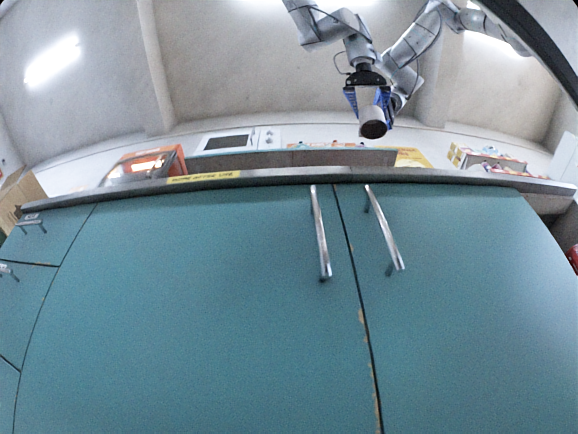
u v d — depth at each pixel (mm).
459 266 306
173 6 1440
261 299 291
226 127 2113
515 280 272
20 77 1342
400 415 180
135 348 237
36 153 2266
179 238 367
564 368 142
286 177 448
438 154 1732
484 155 1228
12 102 1528
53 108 1876
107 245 359
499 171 1020
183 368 226
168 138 2098
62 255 341
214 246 354
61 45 1335
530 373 165
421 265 314
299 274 316
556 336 184
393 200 416
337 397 204
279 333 259
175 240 364
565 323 190
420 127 2106
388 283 298
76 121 2112
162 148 1036
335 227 373
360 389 207
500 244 327
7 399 114
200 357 237
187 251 348
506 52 1540
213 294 296
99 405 174
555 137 2011
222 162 1071
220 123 2241
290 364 233
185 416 186
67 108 1947
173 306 282
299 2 558
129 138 2271
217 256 340
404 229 365
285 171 453
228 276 316
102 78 1819
